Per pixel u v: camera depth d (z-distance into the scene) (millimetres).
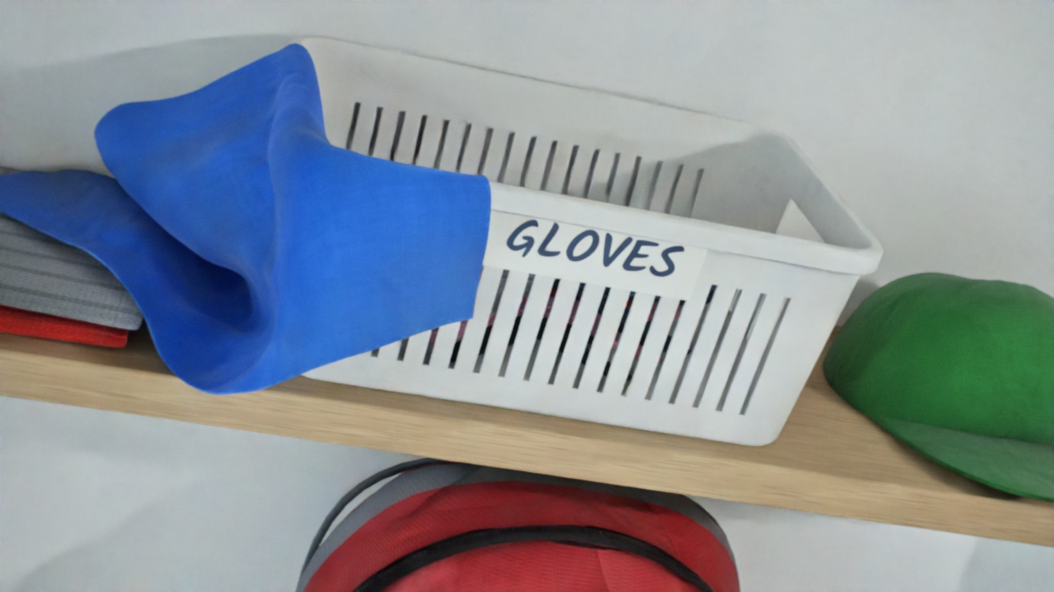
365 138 970
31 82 949
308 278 763
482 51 979
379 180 773
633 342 851
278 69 894
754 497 889
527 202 797
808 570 1178
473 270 805
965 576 1200
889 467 916
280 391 823
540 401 862
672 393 926
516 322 934
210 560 1104
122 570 1098
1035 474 911
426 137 976
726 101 1014
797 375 875
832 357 1004
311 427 832
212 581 1111
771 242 825
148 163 881
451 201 782
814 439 925
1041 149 1059
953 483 918
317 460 1083
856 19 1003
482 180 790
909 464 926
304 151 778
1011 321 936
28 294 790
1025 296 947
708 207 1021
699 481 879
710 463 875
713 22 991
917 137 1043
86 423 1047
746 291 844
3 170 919
